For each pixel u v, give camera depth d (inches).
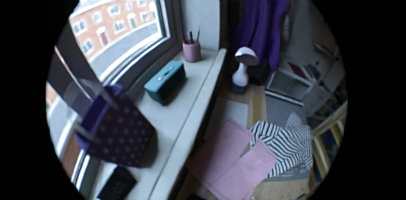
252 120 18.38
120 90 5.70
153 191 6.28
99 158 3.65
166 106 12.77
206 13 15.45
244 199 9.05
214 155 14.94
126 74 11.28
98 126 4.00
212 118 19.05
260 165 11.93
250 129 16.81
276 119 17.61
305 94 30.38
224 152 15.09
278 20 15.44
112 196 3.96
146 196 5.75
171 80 12.89
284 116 17.66
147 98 13.86
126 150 6.47
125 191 5.26
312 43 22.75
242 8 21.34
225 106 20.71
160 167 8.07
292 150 11.98
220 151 15.28
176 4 14.14
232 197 9.43
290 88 51.16
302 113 16.99
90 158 5.72
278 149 13.16
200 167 13.79
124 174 6.13
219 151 15.30
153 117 11.83
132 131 7.29
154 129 10.76
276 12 14.03
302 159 9.45
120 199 4.44
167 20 14.86
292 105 19.09
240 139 16.15
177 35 19.36
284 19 16.59
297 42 29.03
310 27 17.94
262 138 15.14
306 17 15.96
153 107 12.79
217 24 16.72
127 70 11.26
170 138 10.11
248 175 11.64
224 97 22.55
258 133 16.10
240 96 22.41
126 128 6.59
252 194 9.34
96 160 6.56
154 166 8.09
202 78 15.63
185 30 20.00
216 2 12.90
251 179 10.98
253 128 16.64
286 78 45.84
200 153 15.35
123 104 6.15
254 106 20.37
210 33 18.88
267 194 8.47
